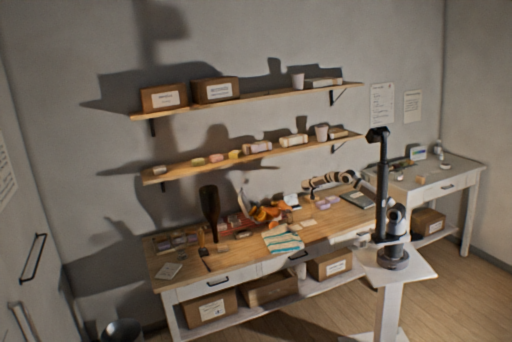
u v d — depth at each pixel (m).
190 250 2.016
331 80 2.202
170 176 1.941
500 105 2.435
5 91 1.610
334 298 2.619
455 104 2.813
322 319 2.424
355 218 2.198
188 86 2.070
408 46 2.635
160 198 2.194
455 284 2.586
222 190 2.349
